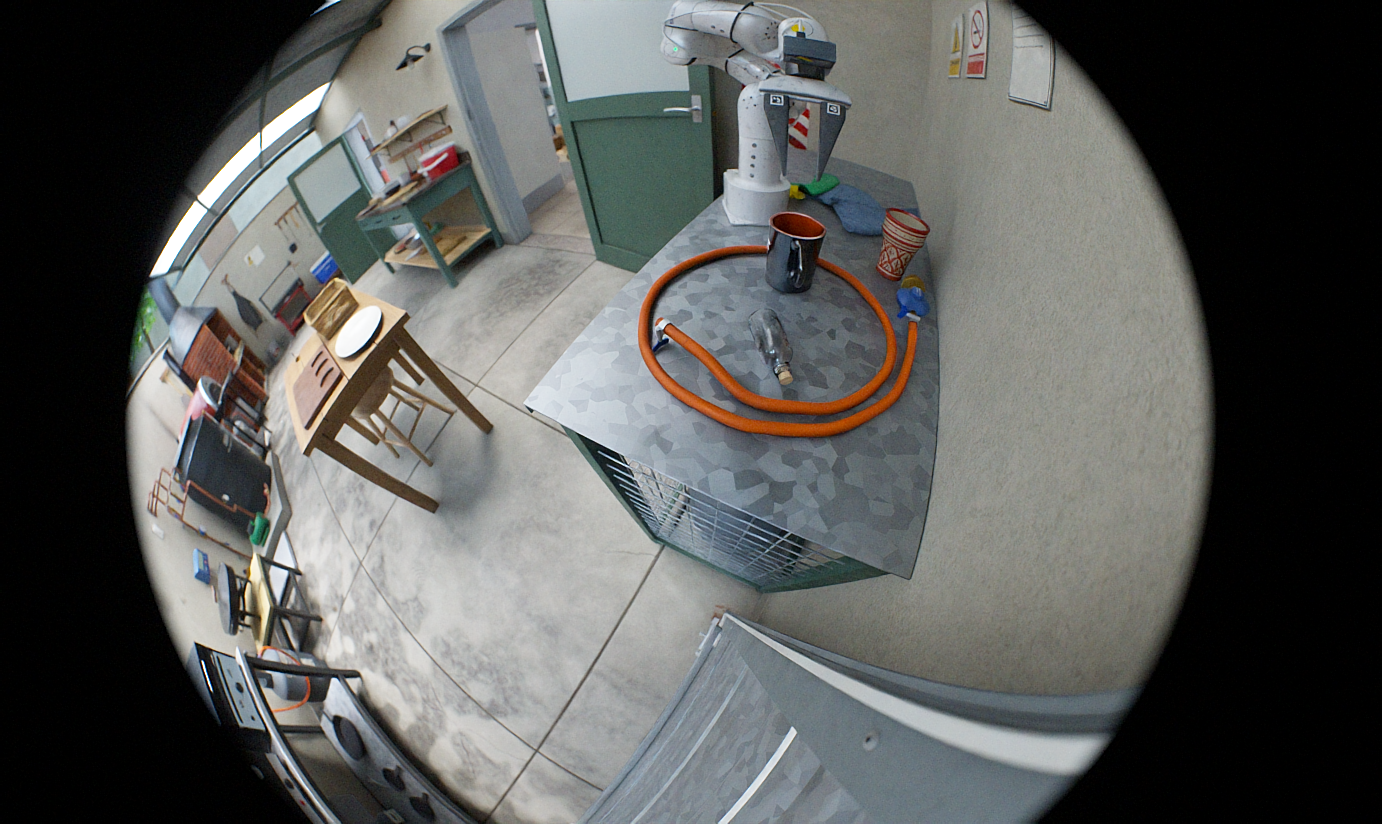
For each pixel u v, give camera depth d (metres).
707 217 0.592
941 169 0.446
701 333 0.427
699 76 0.760
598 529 1.225
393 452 1.419
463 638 1.011
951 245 0.391
